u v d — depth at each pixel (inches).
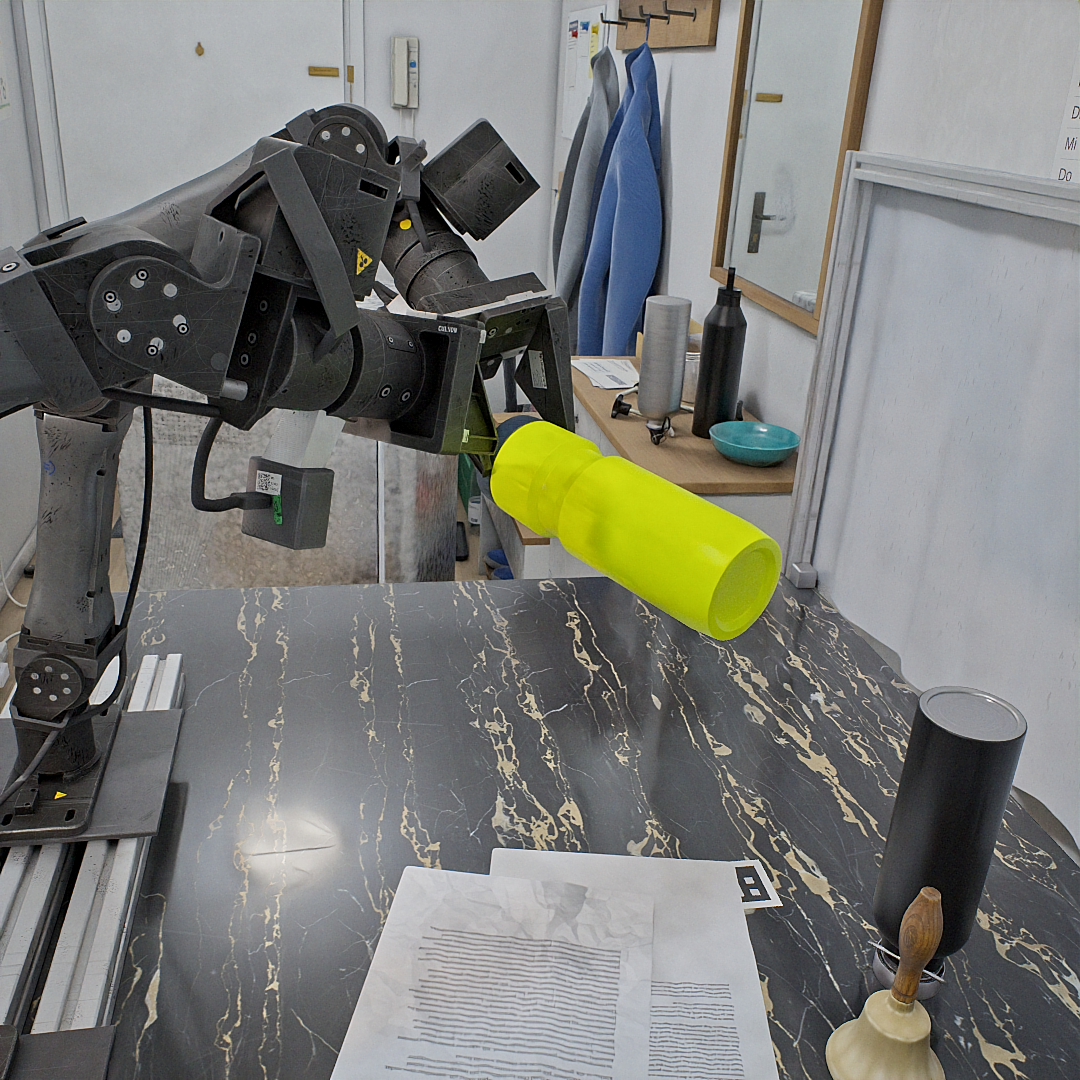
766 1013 31.55
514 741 43.73
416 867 36.46
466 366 23.09
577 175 113.27
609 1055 29.82
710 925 34.66
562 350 30.07
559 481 27.82
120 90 136.25
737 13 82.04
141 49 134.86
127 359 18.27
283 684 46.76
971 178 41.83
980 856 29.81
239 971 31.90
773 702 47.64
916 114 57.48
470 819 39.00
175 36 134.97
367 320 21.91
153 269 17.95
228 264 18.89
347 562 91.47
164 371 18.66
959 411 45.81
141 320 18.15
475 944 33.37
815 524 58.62
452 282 29.30
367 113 29.27
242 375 20.36
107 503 33.45
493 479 29.23
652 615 54.80
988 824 29.36
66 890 34.58
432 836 38.02
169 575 92.95
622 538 26.03
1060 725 40.62
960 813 29.12
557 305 29.83
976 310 44.79
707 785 41.70
